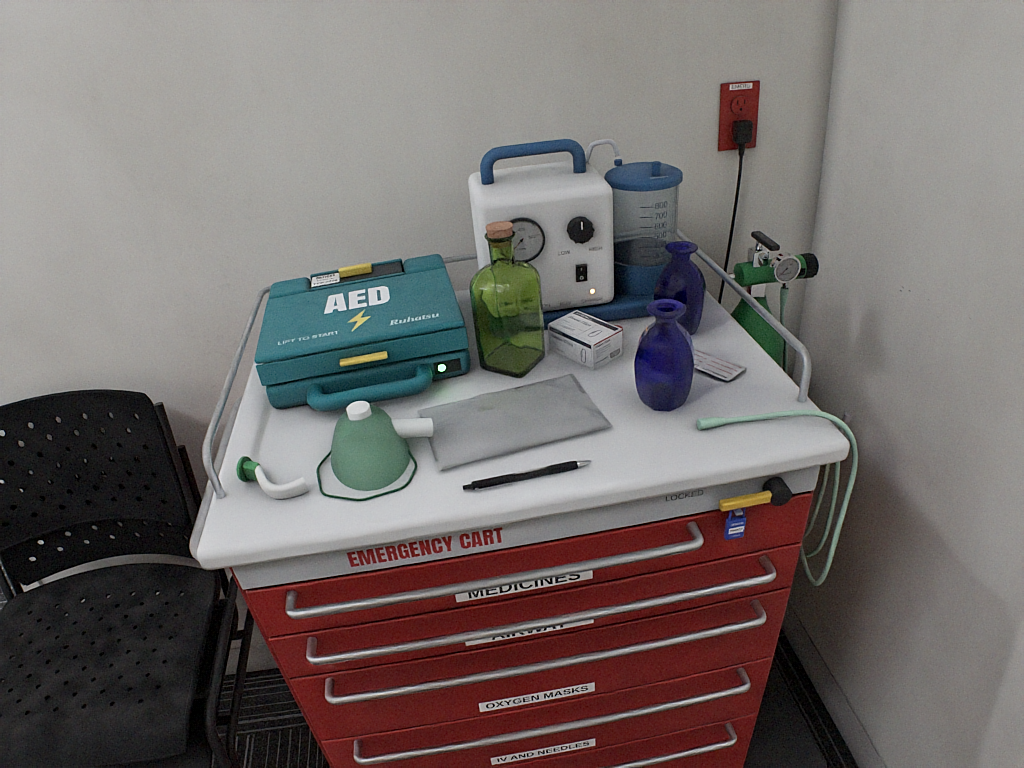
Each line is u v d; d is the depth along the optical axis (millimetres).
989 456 881
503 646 838
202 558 680
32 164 991
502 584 722
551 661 819
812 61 1073
